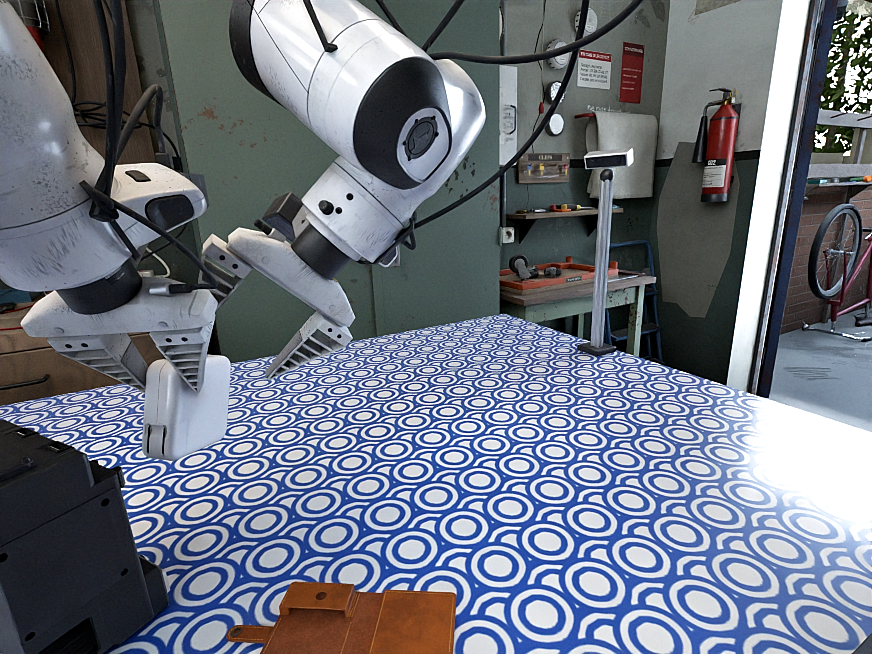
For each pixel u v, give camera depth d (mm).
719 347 2330
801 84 2030
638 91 2288
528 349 1066
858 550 450
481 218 1489
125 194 298
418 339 1173
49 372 943
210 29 1032
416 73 305
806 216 3363
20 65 229
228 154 1103
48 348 934
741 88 2052
